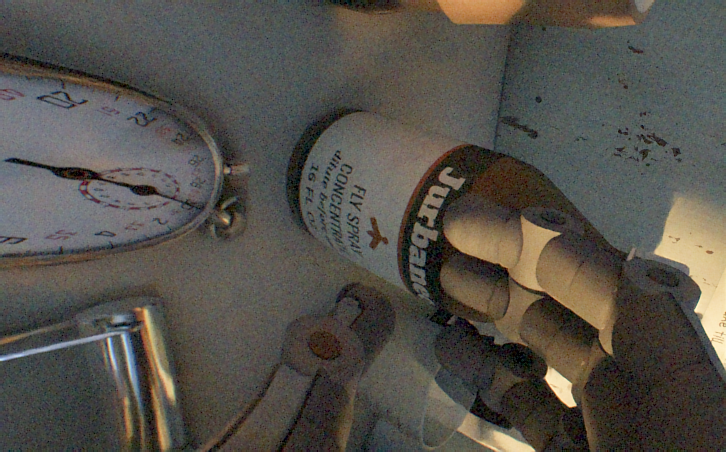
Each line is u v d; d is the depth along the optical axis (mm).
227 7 88
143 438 93
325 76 137
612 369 76
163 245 90
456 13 122
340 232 126
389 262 124
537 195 131
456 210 82
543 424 84
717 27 242
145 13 76
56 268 77
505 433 509
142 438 93
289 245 143
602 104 285
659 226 312
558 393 432
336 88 147
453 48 223
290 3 105
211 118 93
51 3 68
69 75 66
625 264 73
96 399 90
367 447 234
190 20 82
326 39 130
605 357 78
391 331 84
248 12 93
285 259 142
